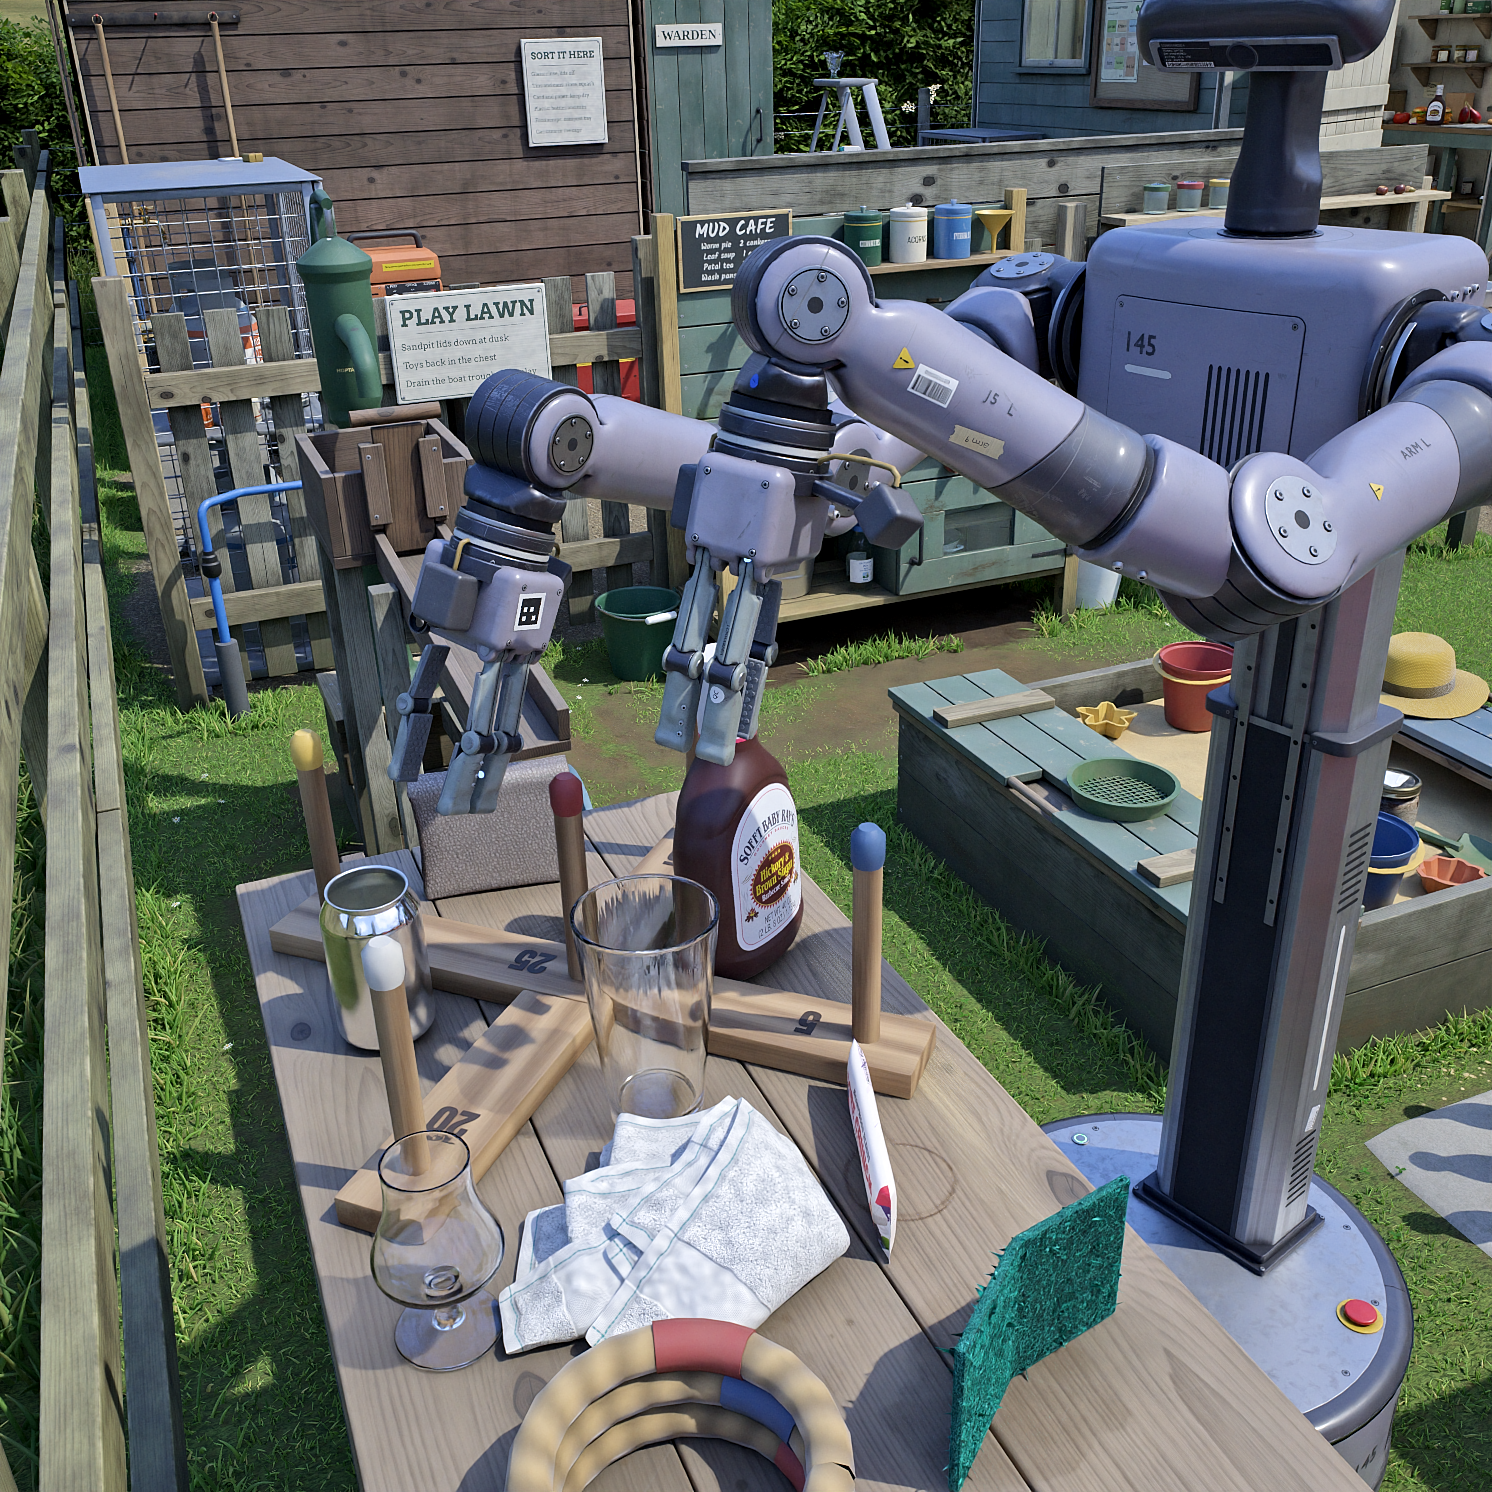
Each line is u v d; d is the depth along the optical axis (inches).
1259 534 32.46
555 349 149.12
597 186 247.16
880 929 36.43
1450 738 109.43
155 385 135.92
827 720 143.89
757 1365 26.77
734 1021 38.73
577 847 38.85
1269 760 57.35
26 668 88.53
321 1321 77.53
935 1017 39.96
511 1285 31.06
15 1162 84.82
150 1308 57.84
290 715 148.09
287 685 155.40
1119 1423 28.19
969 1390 26.11
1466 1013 98.41
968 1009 100.77
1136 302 47.16
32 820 129.37
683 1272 30.06
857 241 150.60
